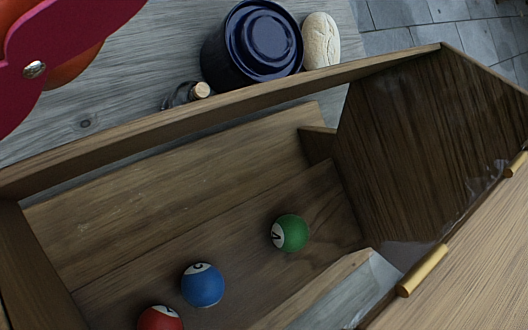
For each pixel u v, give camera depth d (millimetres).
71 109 275
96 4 71
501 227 164
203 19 412
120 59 323
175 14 381
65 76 87
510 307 160
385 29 1922
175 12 381
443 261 125
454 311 125
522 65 3576
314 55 513
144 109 342
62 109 267
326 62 524
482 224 150
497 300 151
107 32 85
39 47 65
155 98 354
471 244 141
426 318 112
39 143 244
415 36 2139
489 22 3089
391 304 101
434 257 114
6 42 53
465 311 130
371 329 93
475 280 139
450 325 122
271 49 391
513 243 172
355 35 638
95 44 84
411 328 106
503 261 161
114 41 318
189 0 397
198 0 408
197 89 308
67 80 90
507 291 160
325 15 536
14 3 53
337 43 541
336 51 537
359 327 93
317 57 515
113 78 315
